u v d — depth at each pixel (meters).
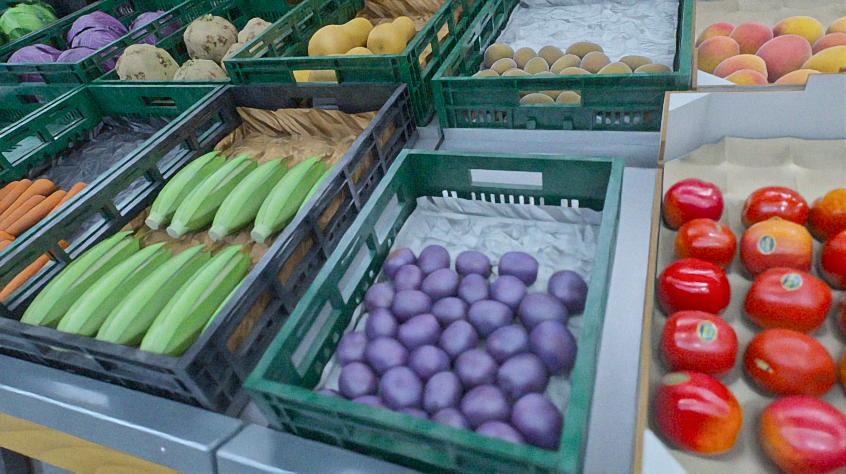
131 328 0.669
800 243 0.551
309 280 0.710
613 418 0.520
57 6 1.918
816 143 0.741
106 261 0.781
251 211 0.838
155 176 0.923
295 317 0.542
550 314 0.560
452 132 0.960
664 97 0.799
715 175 0.735
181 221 0.828
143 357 0.540
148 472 0.556
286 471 0.476
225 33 1.376
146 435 0.538
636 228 0.709
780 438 0.426
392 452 0.471
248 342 0.606
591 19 1.225
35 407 0.605
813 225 0.606
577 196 0.691
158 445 0.534
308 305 0.552
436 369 0.542
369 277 0.672
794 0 1.090
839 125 0.723
